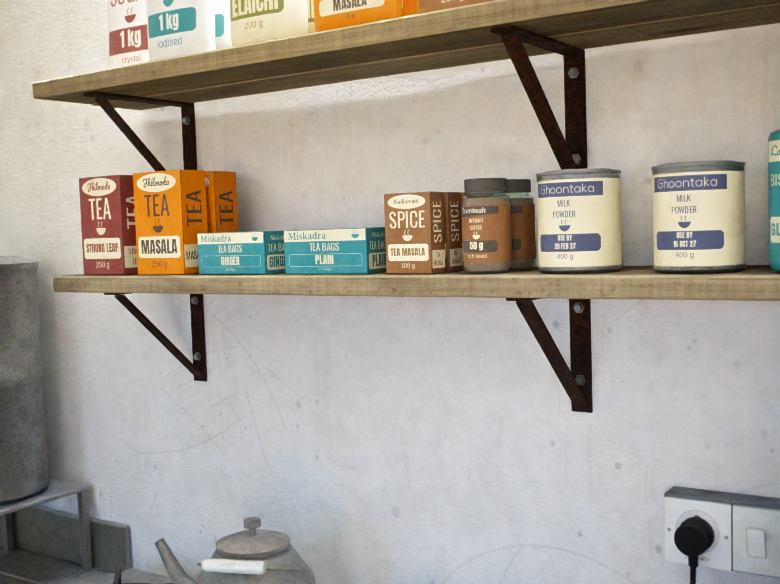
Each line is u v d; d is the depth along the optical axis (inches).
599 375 52.56
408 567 60.40
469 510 57.67
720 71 47.89
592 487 53.25
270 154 64.07
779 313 47.20
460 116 56.08
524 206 49.30
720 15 43.89
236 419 67.48
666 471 50.89
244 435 67.18
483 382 56.52
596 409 52.79
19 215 79.11
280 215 63.98
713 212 41.21
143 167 70.74
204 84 59.13
